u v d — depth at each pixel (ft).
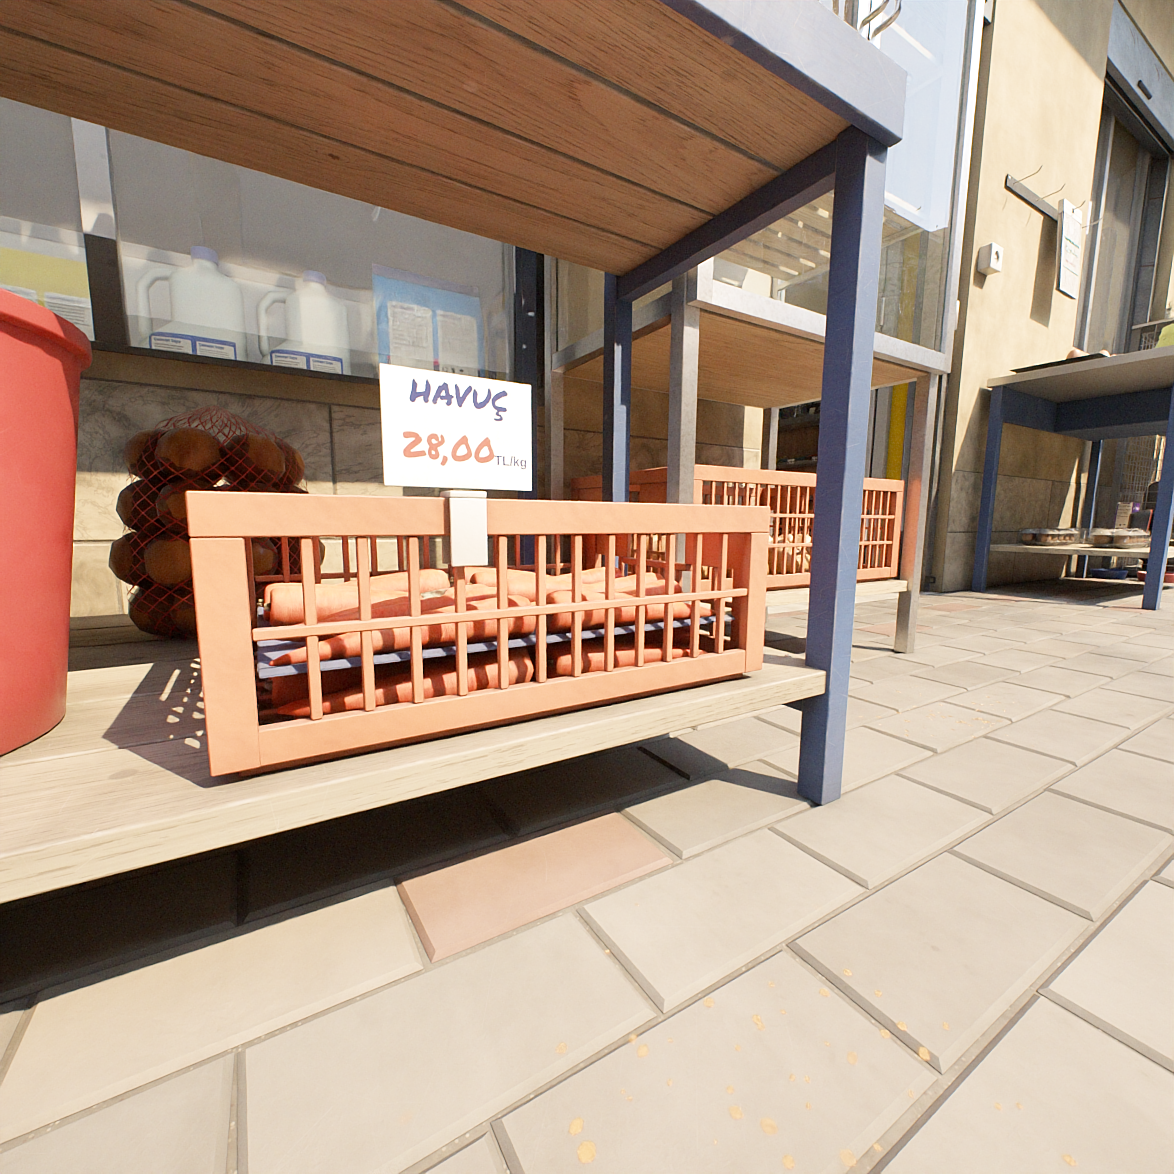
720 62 1.294
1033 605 5.864
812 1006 1.006
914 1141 0.788
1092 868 1.414
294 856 1.437
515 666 1.236
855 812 1.676
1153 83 8.486
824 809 1.692
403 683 1.133
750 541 1.491
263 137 1.563
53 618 1.124
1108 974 1.083
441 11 1.169
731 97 1.401
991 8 5.993
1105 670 3.309
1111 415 7.068
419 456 1.023
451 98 1.412
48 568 1.095
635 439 4.145
